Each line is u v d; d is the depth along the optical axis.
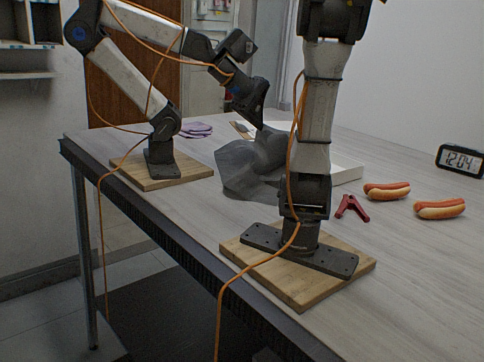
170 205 0.837
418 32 1.277
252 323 0.582
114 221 2.477
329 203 0.635
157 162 0.965
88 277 1.430
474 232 0.834
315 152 0.602
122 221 2.485
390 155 1.280
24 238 1.734
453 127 1.252
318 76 0.557
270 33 2.032
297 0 1.621
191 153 1.146
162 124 0.923
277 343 0.545
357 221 0.838
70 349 1.550
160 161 0.970
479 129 1.196
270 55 2.062
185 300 1.528
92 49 0.833
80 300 1.806
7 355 1.501
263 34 2.070
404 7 1.296
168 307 1.485
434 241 0.785
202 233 0.743
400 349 0.516
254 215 0.826
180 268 1.712
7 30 1.426
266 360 1.085
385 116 1.423
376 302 0.599
